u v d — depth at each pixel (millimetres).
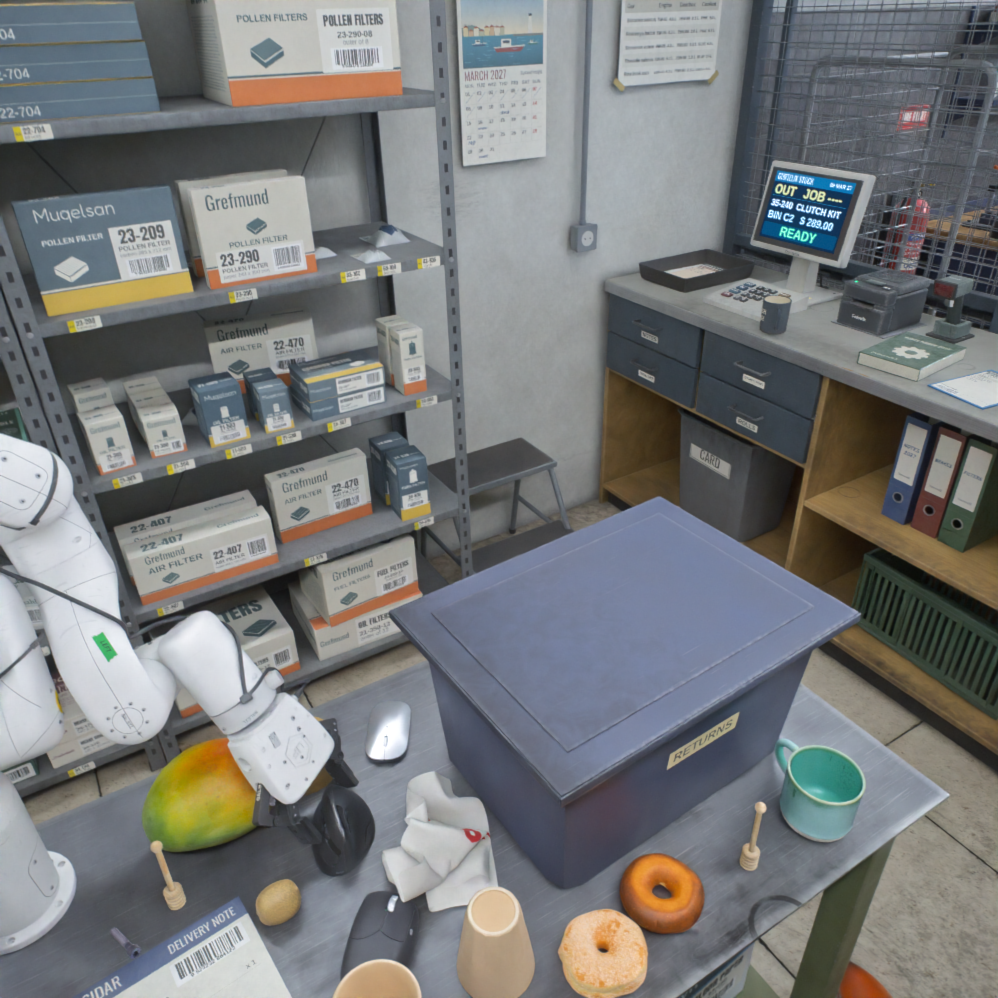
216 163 2080
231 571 2114
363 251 2044
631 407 3221
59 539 836
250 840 1007
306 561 2195
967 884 1887
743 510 2848
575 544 1120
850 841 986
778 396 2363
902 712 2348
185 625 907
